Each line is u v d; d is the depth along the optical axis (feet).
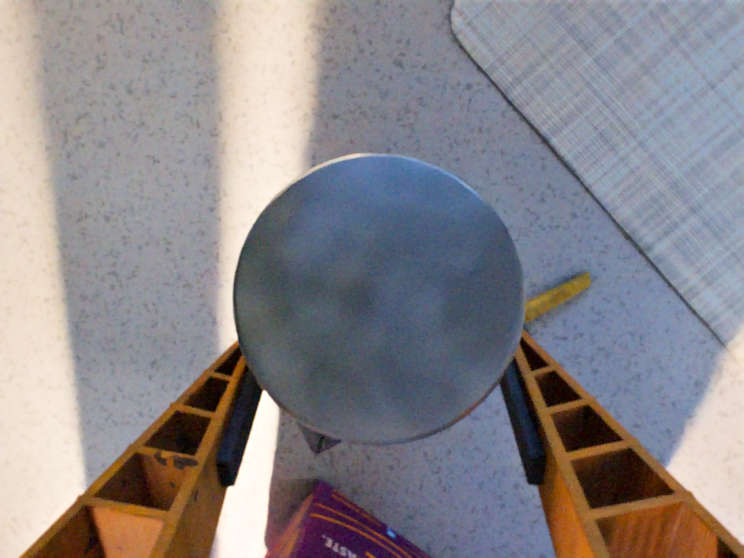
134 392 1.018
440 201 0.255
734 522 0.929
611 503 0.250
